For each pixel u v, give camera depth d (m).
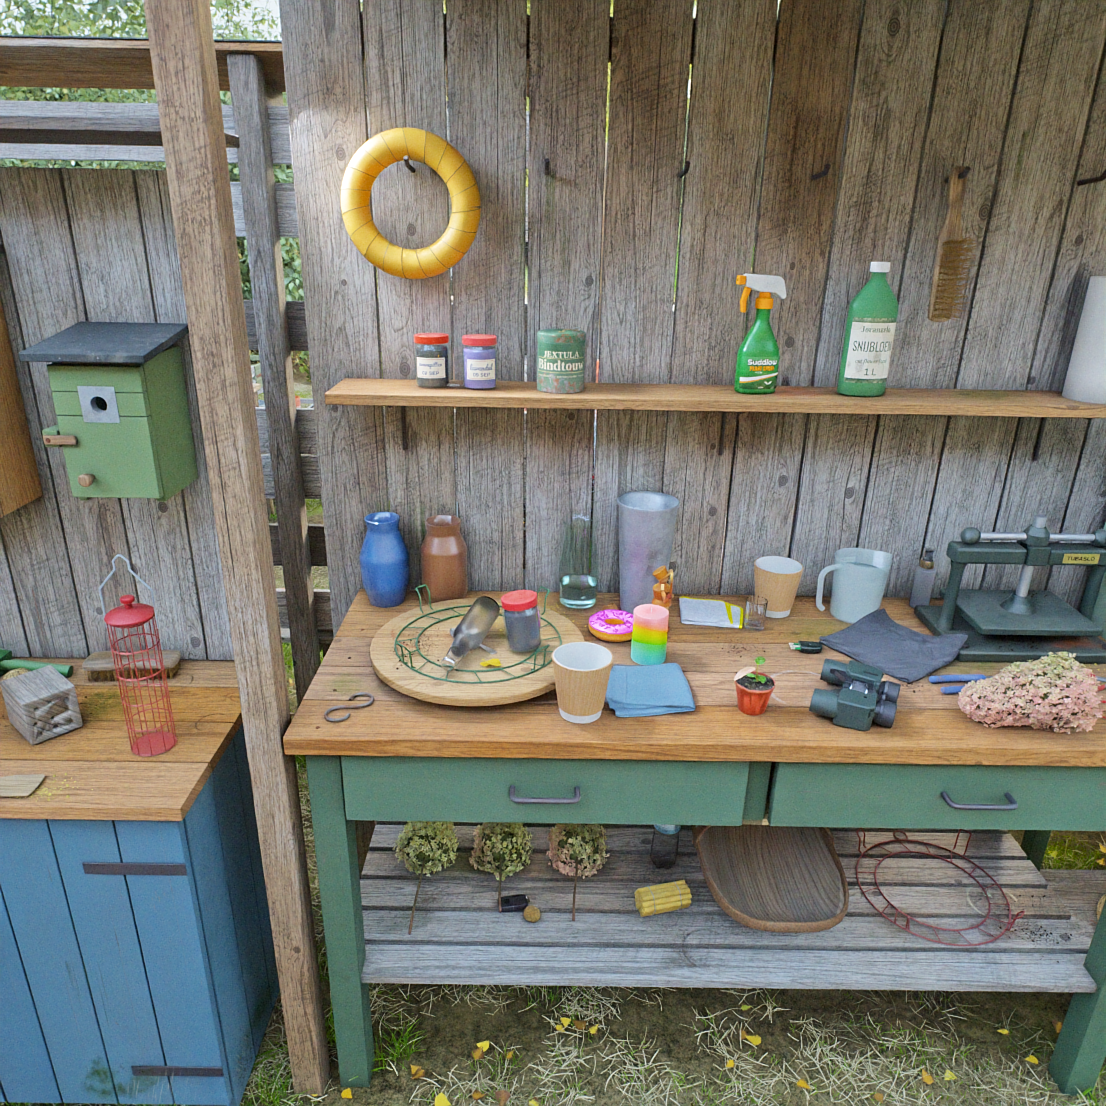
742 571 1.900
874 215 1.621
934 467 1.809
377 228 1.630
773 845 1.932
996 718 1.445
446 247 1.576
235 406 1.177
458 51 1.519
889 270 1.659
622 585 1.798
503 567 1.896
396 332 1.703
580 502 1.839
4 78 2.242
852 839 2.008
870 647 1.675
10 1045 1.536
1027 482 1.822
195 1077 1.567
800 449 1.794
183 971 1.468
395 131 1.511
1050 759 1.374
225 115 2.136
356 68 1.529
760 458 1.802
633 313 1.689
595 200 1.611
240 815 1.621
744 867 1.880
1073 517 1.852
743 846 1.934
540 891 1.834
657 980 1.625
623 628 1.672
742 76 1.533
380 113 1.556
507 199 1.611
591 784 1.421
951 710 1.471
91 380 1.366
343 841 1.486
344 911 1.547
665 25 1.504
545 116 1.558
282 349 2.285
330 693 1.487
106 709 1.572
